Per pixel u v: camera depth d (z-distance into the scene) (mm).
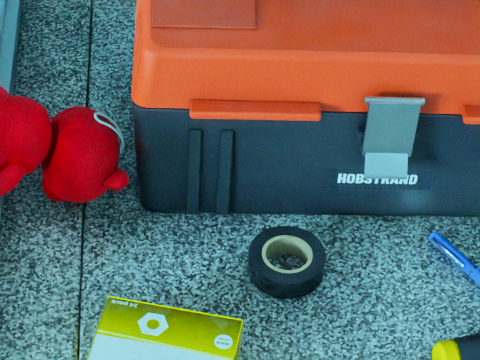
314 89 975
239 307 1008
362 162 1030
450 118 994
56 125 1052
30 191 1088
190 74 964
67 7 1269
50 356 966
